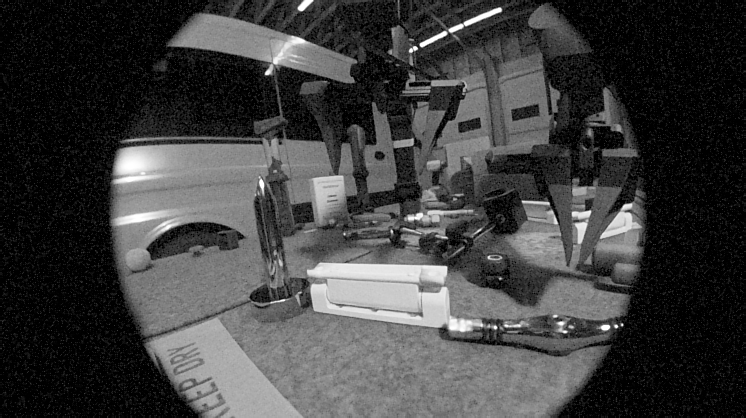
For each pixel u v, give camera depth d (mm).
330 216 811
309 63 2345
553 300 188
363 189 880
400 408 113
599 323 121
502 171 223
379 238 527
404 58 226
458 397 114
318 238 620
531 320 142
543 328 132
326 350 168
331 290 218
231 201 1713
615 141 152
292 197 2091
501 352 141
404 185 662
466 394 115
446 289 182
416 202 707
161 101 2561
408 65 202
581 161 161
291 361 158
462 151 1098
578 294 187
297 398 125
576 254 276
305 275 325
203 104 2995
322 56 2495
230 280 336
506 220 414
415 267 199
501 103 5042
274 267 231
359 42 187
